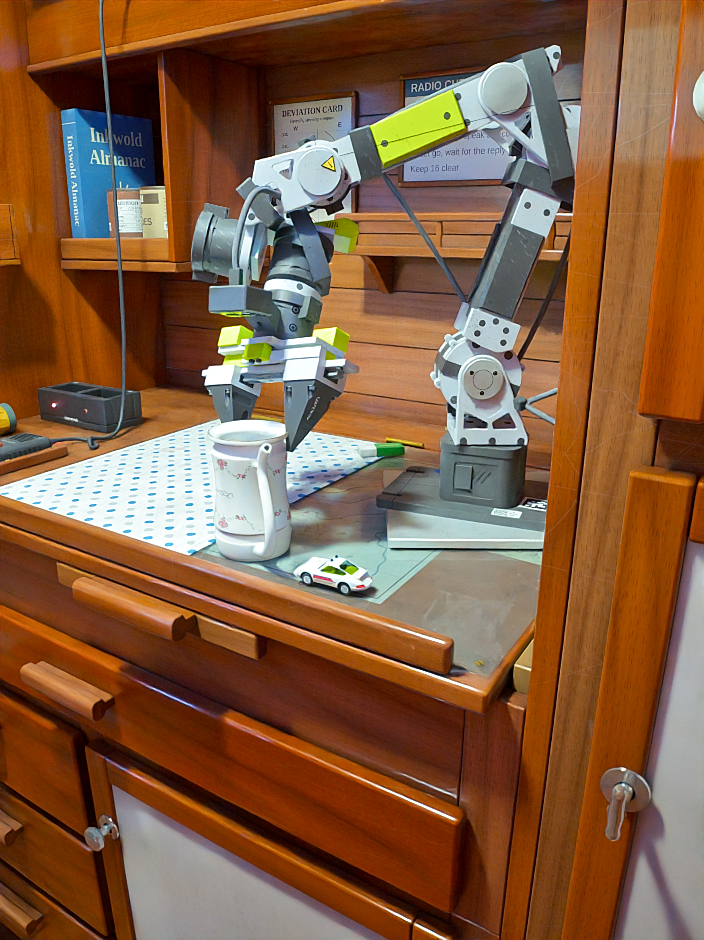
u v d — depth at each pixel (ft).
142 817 2.665
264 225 2.321
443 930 1.994
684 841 1.508
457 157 3.436
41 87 3.748
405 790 1.924
